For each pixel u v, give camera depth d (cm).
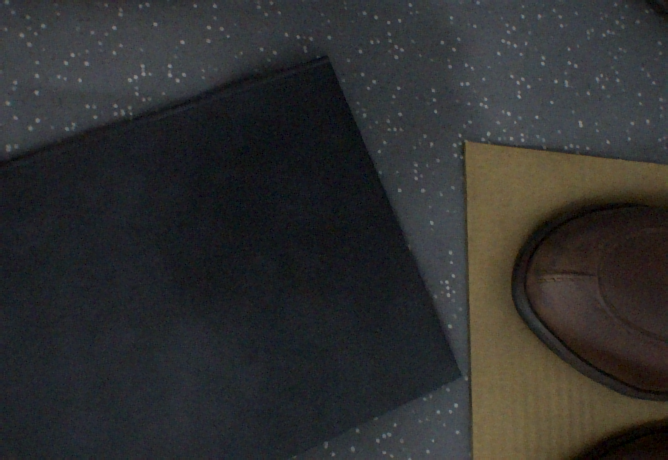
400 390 70.6
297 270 69.7
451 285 74.0
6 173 65.0
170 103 69.9
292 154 70.8
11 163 65.2
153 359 66.0
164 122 68.5
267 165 70.1
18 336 63.8
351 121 72.4
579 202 77.7
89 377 64.7
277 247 69.5
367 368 70.1
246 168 69.7
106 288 65.8
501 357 74.0
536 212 76.5
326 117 71.9
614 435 75.7
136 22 70.0
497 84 77.5
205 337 67.2
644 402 76.9
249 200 69.4
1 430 62.7
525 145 77.4
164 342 66.4
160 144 68.2
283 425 67.9
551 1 79.9
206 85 70.8
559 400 74.8
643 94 81.2
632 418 76.4
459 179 75.4
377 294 71.1
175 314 66.9
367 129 73.9
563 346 73.7
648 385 75.2
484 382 73.3
